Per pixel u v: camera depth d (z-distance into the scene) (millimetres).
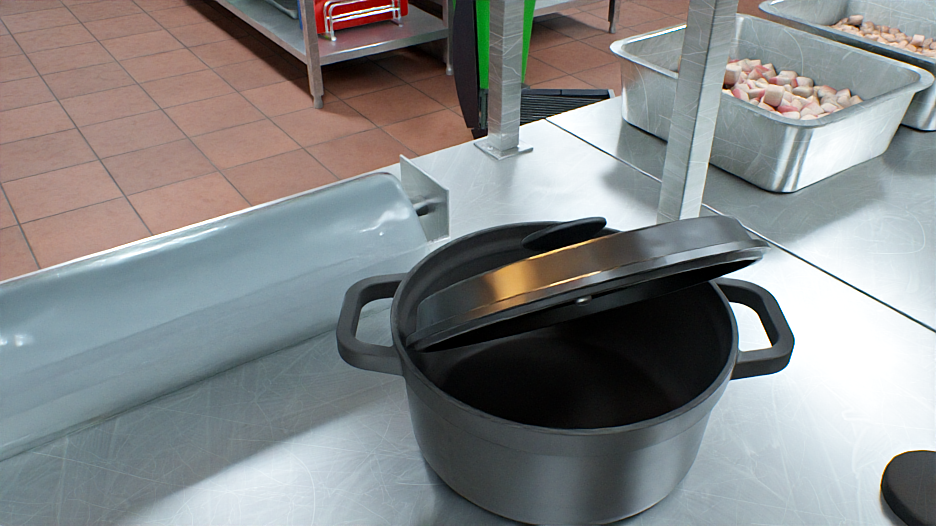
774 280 827
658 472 554
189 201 2561
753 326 766
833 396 690
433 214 817
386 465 628
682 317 664
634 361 716
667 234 464
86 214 2496
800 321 773
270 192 2608
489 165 1033
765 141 943
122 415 673
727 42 737
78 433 657
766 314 609
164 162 2776
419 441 613
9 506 599
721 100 956
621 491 549
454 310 488
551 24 3954
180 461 632
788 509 594
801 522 585
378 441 648
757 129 946
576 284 443
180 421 667
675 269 453
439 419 555
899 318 776
